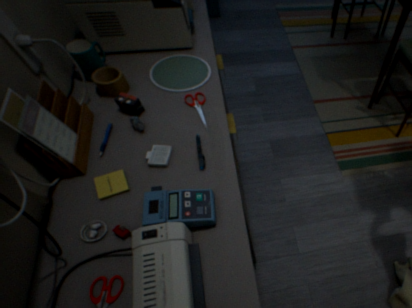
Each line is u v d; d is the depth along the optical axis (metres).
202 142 0.753
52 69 0.752
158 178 0.688
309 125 1.913
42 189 0.630
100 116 0.772
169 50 0.936
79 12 0.782
